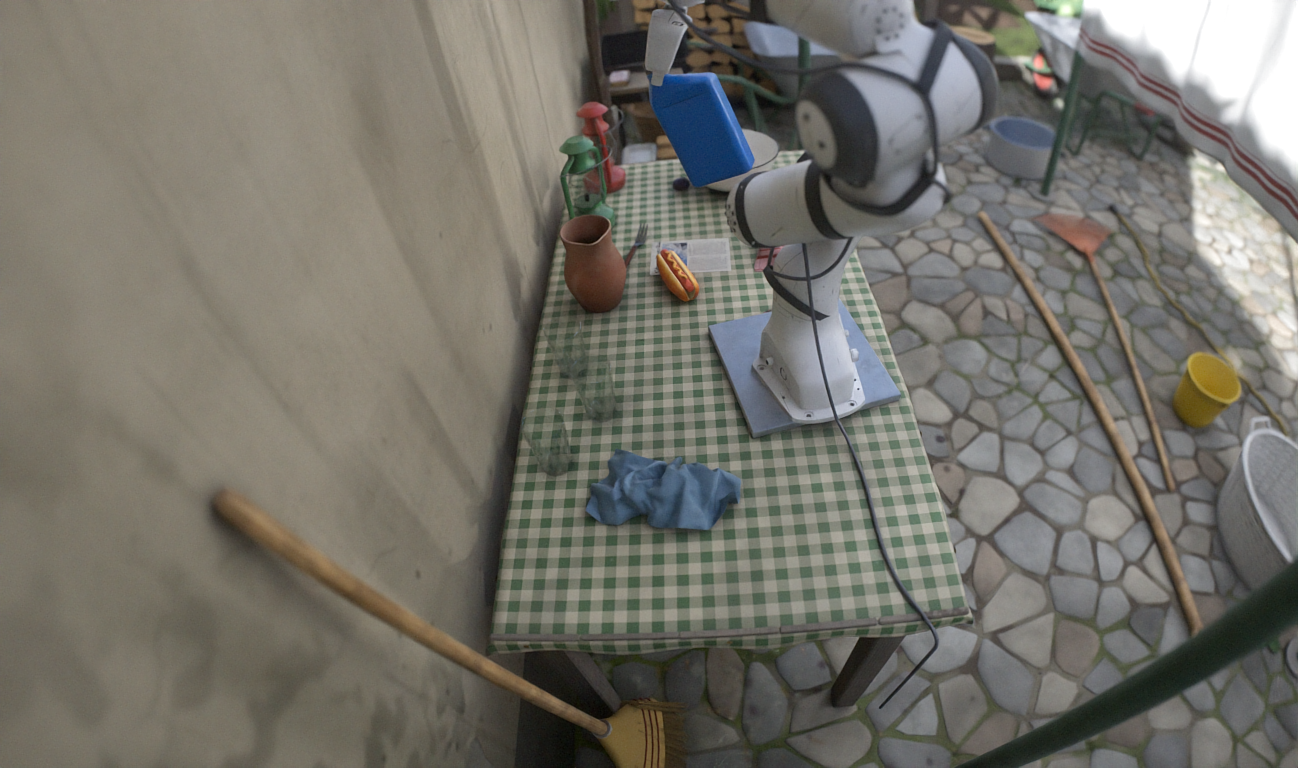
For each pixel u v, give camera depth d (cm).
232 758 38.2
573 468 104.6
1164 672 39.6
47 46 23.8
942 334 214.9
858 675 115.9
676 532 94.3
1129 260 231.0
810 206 71.8
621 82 206.6
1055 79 319.8
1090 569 149.6
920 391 199.5
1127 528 155.2
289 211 53.1
